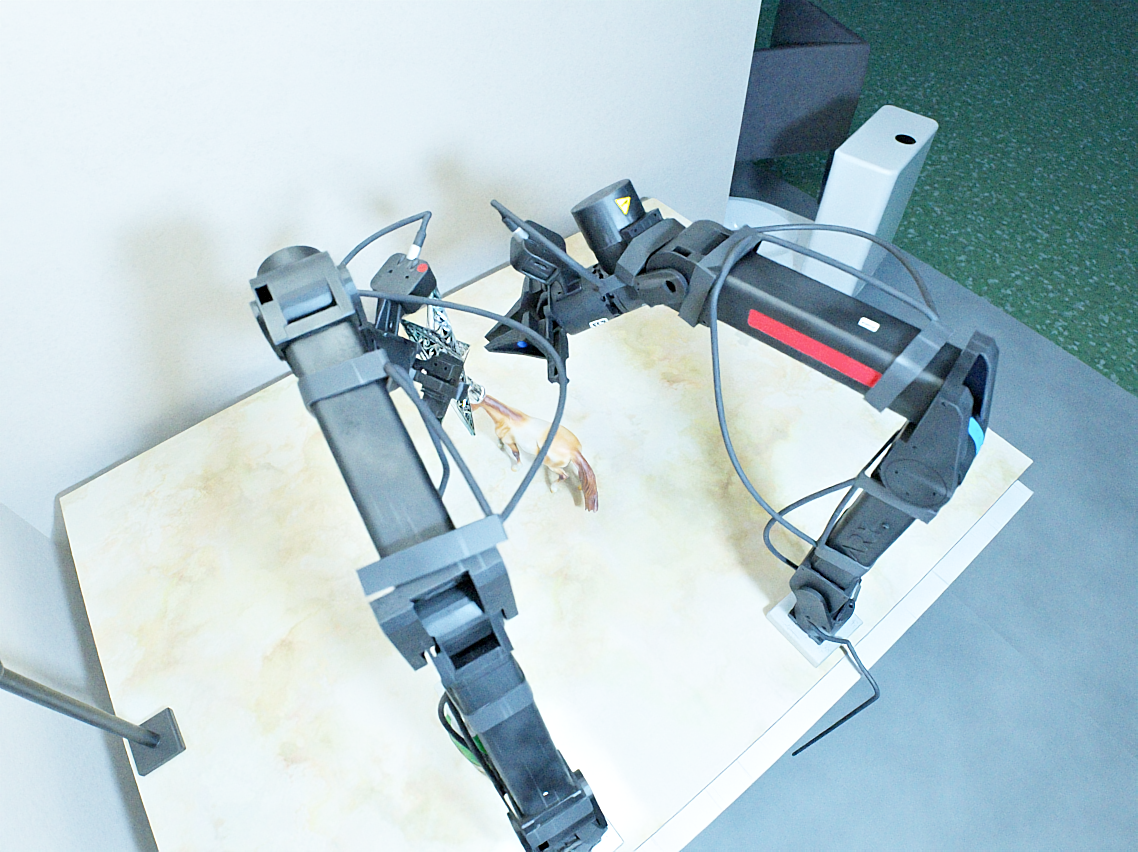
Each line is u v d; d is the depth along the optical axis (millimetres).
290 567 872
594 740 726
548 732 520
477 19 937
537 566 864
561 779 538
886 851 1328
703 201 1593
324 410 414
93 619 828
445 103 998
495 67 1010
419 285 572
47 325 826
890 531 557
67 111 688
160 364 976
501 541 391
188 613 832
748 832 1369
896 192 1574
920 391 444
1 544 868
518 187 1204
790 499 914
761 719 733
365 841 665
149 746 709
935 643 1610
